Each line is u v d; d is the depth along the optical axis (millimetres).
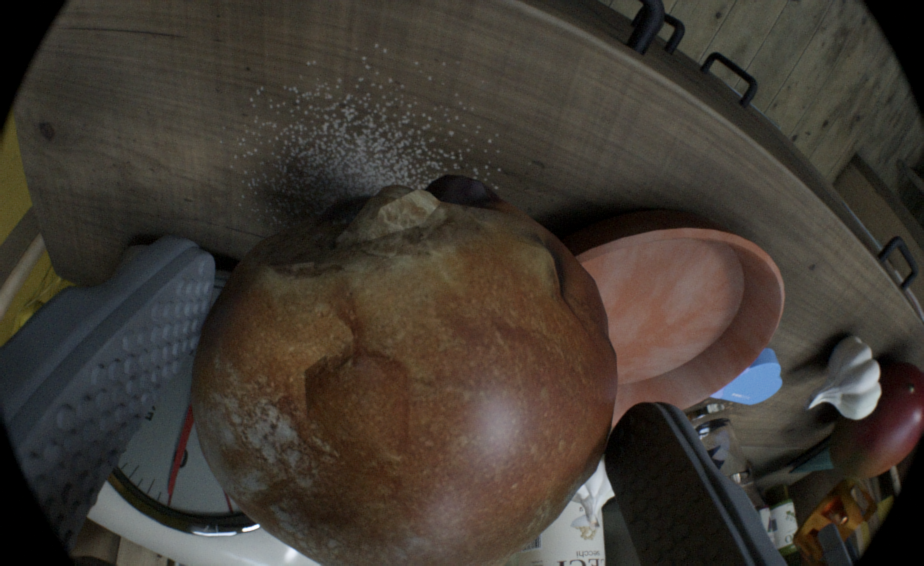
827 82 822
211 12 104
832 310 199
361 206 85
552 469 69
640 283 179
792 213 153
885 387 220
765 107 928
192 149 142
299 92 129
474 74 125
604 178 150
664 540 67
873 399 177
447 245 68
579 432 72
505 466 63
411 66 123
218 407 66
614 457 94
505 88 128
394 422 60
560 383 68
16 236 350
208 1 101
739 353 193
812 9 681
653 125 133
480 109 134
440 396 61
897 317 206
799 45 771
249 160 147
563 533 342
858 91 806
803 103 891
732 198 151
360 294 66
